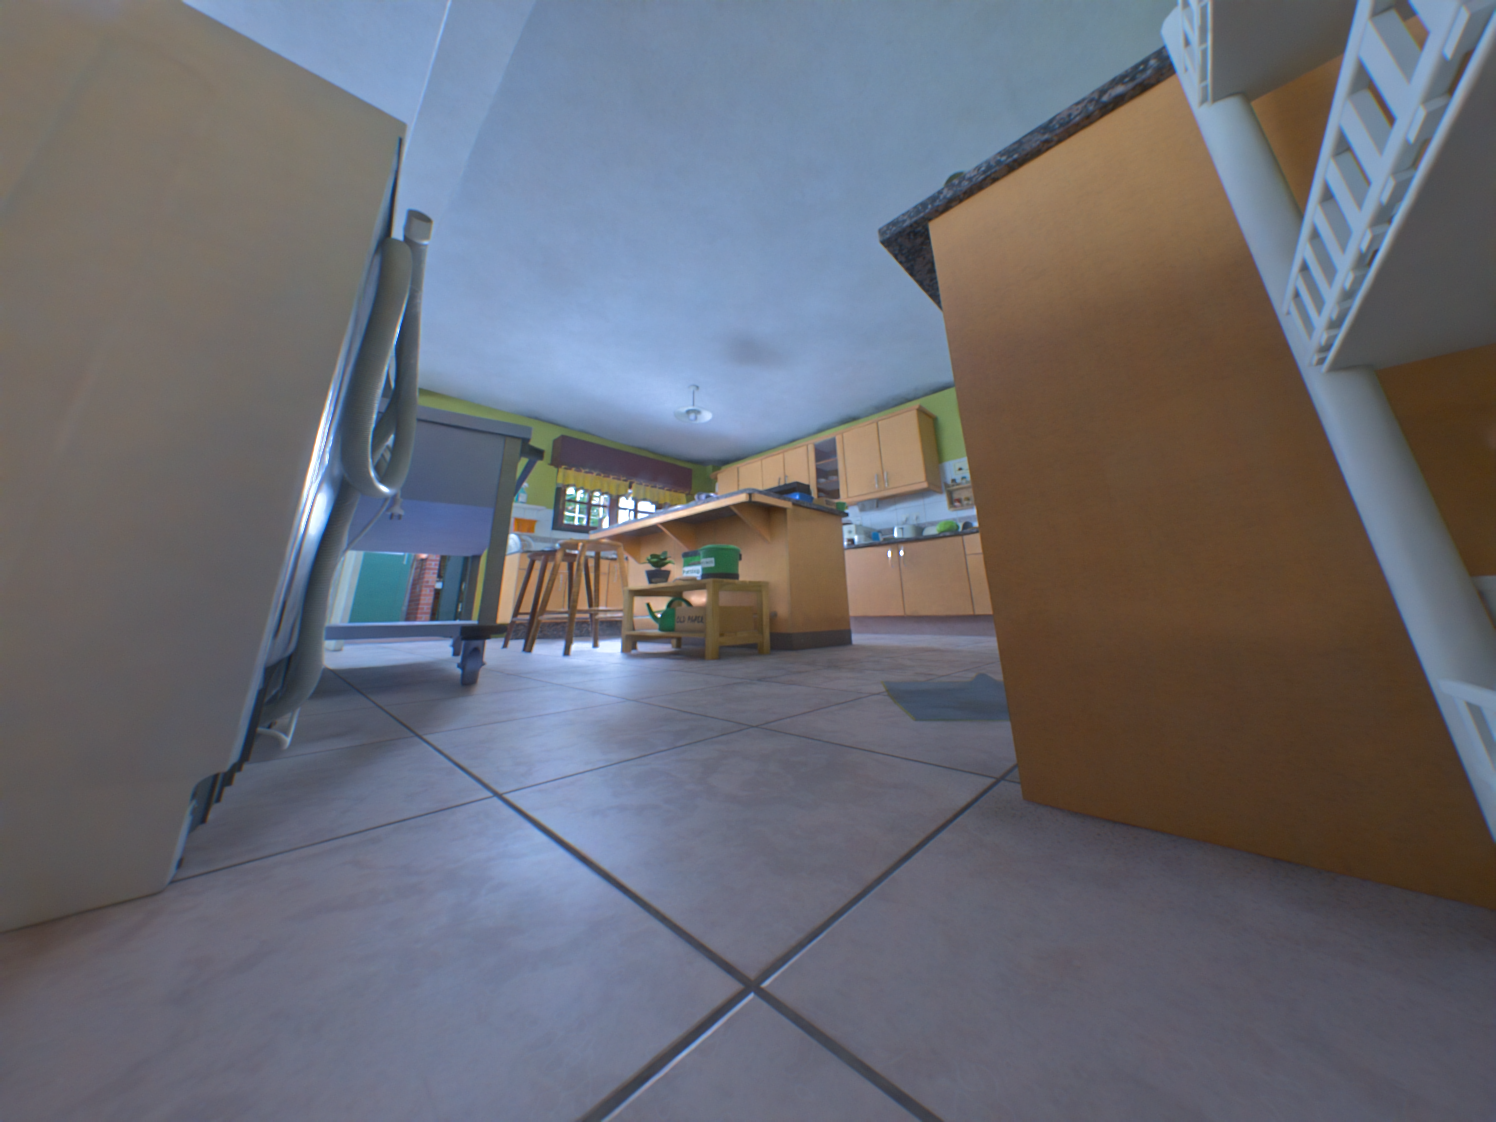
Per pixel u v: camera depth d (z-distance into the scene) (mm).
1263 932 225
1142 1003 186
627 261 2358
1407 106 131
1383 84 139
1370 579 285
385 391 1636
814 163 1861
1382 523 238
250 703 332
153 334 324
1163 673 341
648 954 218
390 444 825
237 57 391
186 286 340
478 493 1172
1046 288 452
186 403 326
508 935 233
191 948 228
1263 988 192
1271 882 266
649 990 197
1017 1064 162
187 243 345
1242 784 305
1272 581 312
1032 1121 144
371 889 275
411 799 411
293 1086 159
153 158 346
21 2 319
